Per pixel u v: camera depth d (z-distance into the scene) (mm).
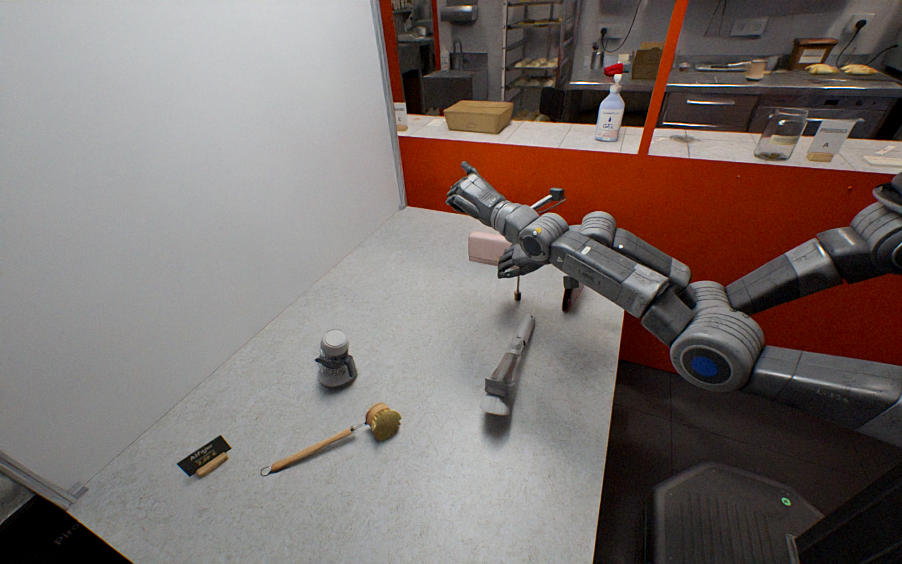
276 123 906
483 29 2927
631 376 1673
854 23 2130
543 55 2866
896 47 2058
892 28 2110
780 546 945
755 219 1185
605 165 1272
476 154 1437
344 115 1113
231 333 914
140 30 629
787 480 1297
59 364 623
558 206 1425
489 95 3196
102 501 668
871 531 727
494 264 1161
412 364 873
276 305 1026
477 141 1409
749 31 2317
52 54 541
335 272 1186
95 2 571
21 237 551
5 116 513
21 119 527
